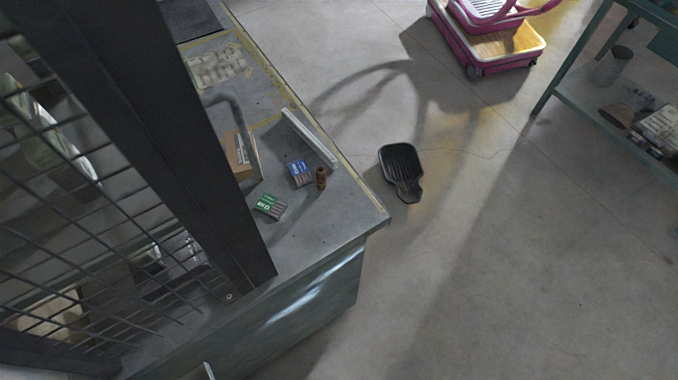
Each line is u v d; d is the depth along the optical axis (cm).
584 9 284.0
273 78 114.0
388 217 89.8
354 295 145.8
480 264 178.9
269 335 117.3
